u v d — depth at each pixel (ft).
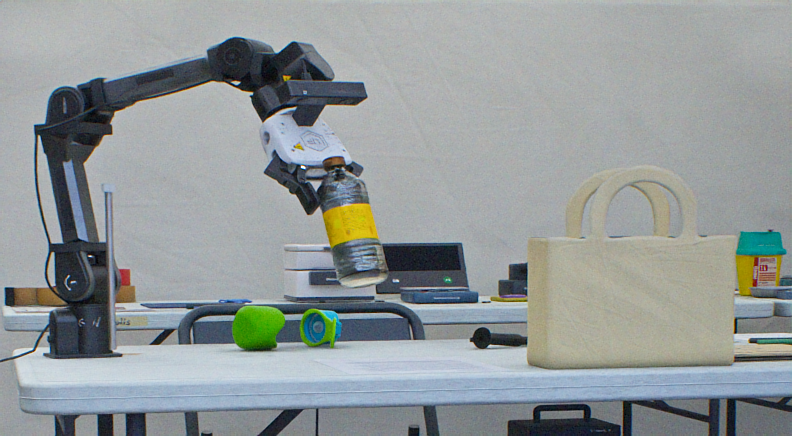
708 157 17.926
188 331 10.849
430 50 17.342
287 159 8.270
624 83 17.692
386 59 17.286
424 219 17.530
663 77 17.745
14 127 16.868
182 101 17.036
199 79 8.700
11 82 16.841
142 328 14.339
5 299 15.552
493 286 17.727
